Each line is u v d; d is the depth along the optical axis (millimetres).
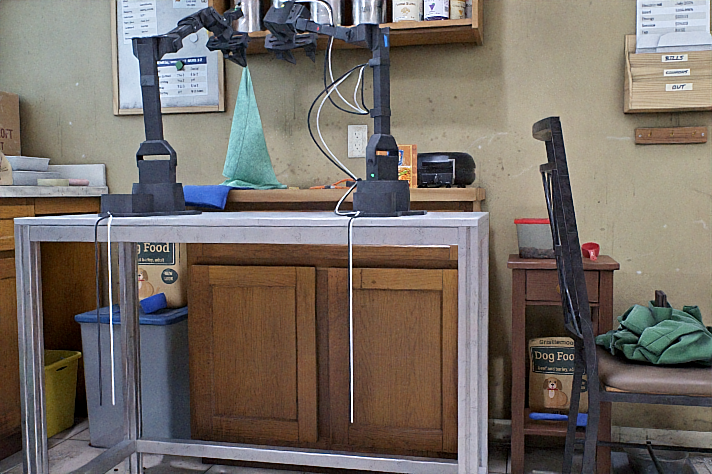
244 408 2170
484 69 2415
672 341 1579
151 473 2232
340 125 2537
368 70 2503
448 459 1958
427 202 2021
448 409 2023
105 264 2779
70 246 2774
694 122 2281
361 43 1713
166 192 1792
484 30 2407
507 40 2393
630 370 1570
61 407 2620
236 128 2223
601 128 2344
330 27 1756
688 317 1776
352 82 2518
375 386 2074
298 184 2586
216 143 2646
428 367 2036
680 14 2266
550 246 2404
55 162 2799
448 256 1997
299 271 2096
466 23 2155
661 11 2278
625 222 2346
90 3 2723
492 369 2473
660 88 2184
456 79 2438
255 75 2596
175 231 1580
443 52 2442
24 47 2798
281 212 1993
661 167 2311
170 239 1584
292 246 2096
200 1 2613
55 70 2774
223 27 2138
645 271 2342
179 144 2679
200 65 2628
